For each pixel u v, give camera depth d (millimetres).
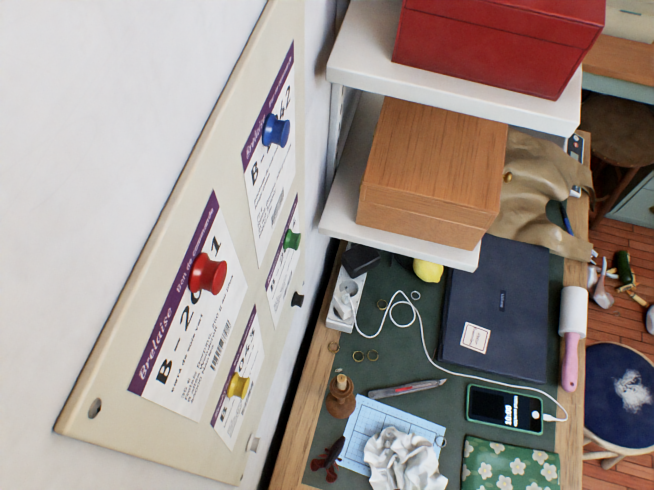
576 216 1202
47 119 135
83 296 175
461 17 394
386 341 1033
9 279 136
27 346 151
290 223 512
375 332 1041
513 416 969
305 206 627
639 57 1474
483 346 1016
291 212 502
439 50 426
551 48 396
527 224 1159
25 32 120
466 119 670
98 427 199
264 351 559
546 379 1015
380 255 1028
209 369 342
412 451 907
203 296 288
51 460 182
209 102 242
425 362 1017
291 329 813
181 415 306
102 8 146
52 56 131
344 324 1004
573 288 1059
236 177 294
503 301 1064
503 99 438
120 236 190
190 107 222
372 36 466
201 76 225
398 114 667
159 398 258
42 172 138
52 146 140
